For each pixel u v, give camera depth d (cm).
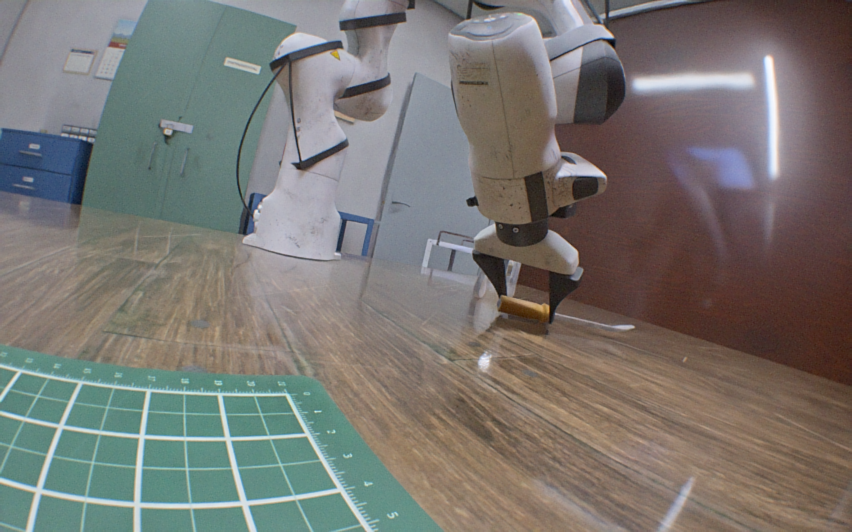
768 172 49.1
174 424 7.4
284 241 51.9
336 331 21.2
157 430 6.8
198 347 13.2
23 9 71.1
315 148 52.2
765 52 44.5
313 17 195.2
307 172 52.4
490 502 8.1
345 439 9.6
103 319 11.8
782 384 25.6
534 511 7.8
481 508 7.8
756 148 51.5
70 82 118.0
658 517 7.1
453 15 251.2
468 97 24.1
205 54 131.7
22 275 11.1
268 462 7.5
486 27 20.8
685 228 68.5
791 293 43.0
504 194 28.1
